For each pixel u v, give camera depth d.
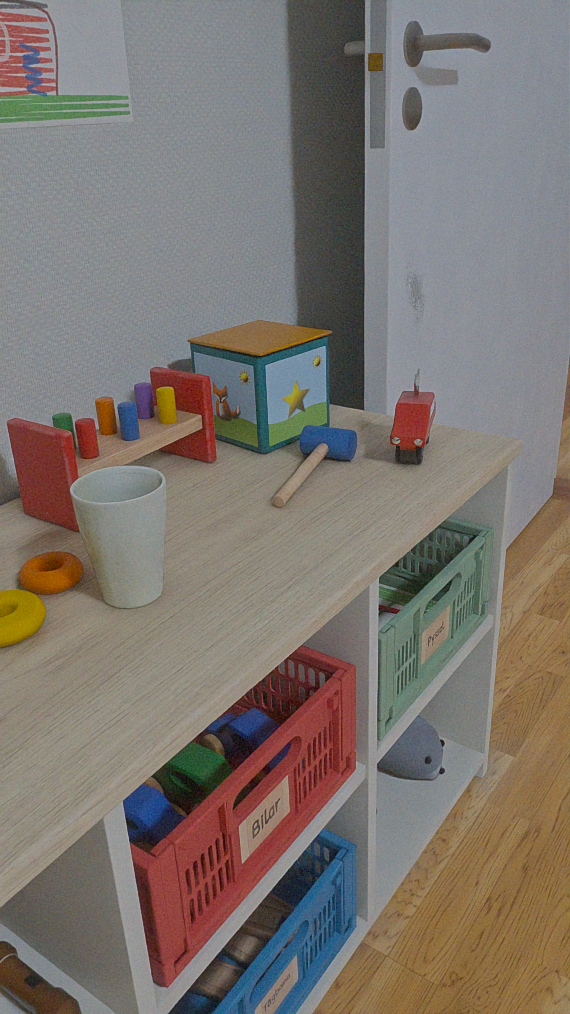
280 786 0.779
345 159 1.374
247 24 1.115
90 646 0.684
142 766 0.563
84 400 1.030
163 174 1.053
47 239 0.933
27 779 0.549
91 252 0.987
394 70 1.045
